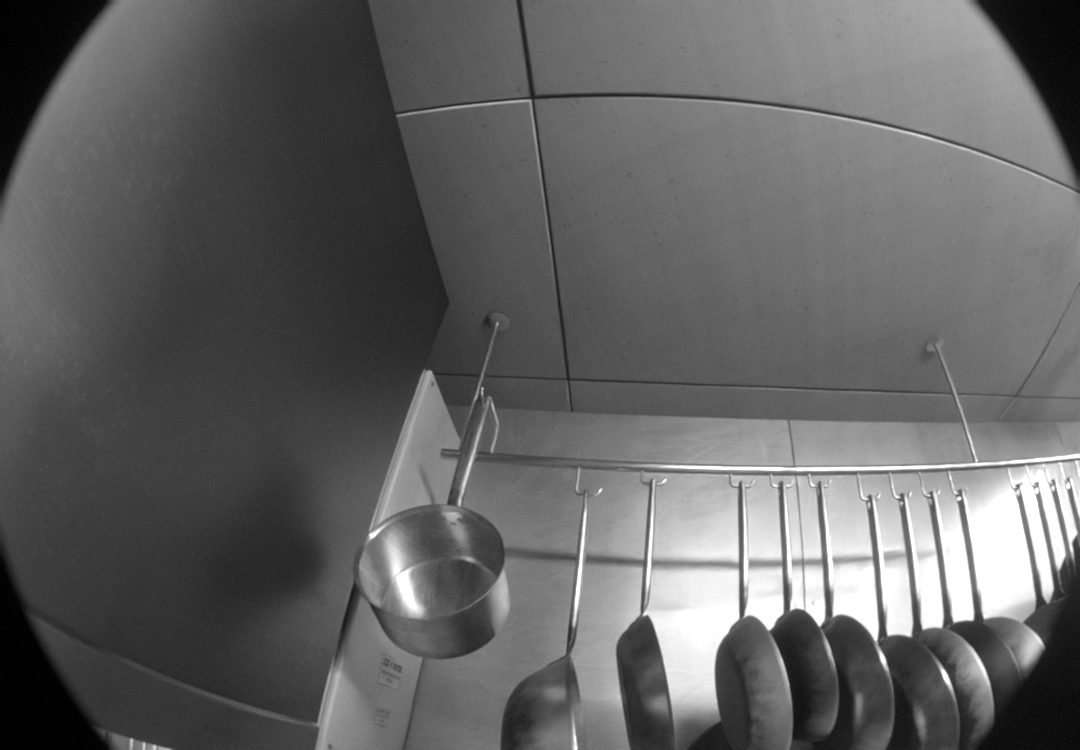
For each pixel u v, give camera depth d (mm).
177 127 306
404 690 760
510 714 471
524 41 596
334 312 598
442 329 1053
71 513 227
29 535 183
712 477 1042
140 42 232
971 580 534
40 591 181
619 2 531
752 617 555
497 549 607
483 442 1170
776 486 712
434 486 927
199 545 365
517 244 866
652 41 567
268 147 434
